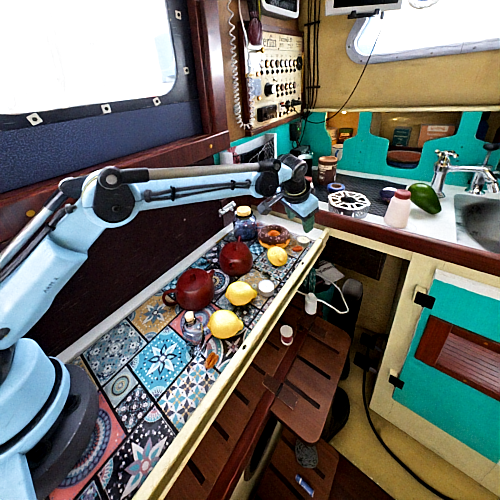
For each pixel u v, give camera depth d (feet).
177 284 1.834
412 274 2.194
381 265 2.677
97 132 1.646
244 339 1.557
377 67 2.990
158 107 1.974
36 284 0.895
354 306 3.519
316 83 3.534
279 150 3.503
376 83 3.082
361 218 2.455
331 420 2.912
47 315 1.473
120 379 1.412
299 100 3.388
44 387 1.049
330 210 2.600
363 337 3.634
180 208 2.162
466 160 2.765
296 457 2.277
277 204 2.819
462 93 2.643
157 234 2.015
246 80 2.514
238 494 1.915
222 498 1.558
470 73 2.525
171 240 2.152
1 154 1.291
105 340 1.647
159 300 1.913
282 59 2.999
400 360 2.631
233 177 1.298
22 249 1.310
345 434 3.028
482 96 2.561
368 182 3.218
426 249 1.968
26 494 0.842
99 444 1.157
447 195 2.734
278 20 2.882
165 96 2.005
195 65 2.157
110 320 1.788
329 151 3.760
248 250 2.120
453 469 2.686
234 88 2.448
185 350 1.529
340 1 2.158
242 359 1.413
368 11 2.232
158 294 1.970
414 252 2.110
